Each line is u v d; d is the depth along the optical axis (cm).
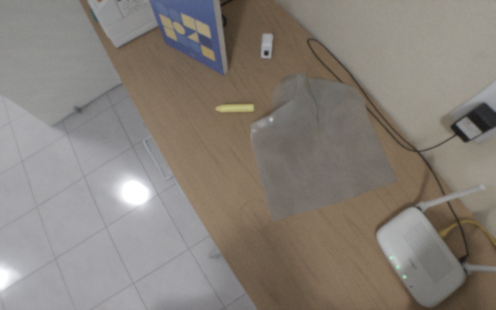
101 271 122.9
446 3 38.2
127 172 140.0
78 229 130.1
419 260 48.3
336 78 66.4
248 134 61.8
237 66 68.4
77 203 134.8
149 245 126.9
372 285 49.9
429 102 51.0
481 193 50.6
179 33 63.0
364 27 55.3
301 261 52.1
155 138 62.1
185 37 63.0
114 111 153.1
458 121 43.4
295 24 73.0
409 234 50.1
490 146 44.1
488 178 47.5
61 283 121.1
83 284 120.8
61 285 120.8
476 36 37.2
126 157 142.9
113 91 158.0
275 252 52.9
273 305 49.4
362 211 55.0
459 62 41.3
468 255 49.3
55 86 131.8
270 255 52.7
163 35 68.7
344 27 60.6
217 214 55.8
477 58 38.6
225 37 72.0
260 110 63.8
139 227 130.0
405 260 48.4
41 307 117.4
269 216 55.4
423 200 55.2
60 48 117.7
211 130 62.4
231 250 53.3
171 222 130.5
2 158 145.3
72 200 135.4
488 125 39.0
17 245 127.8
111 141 146.5
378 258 51.6
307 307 49.0
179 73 68.2
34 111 135.2
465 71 41.2
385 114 62.6
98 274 122.4
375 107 62.9
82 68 133.8
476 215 54.5
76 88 141.2
